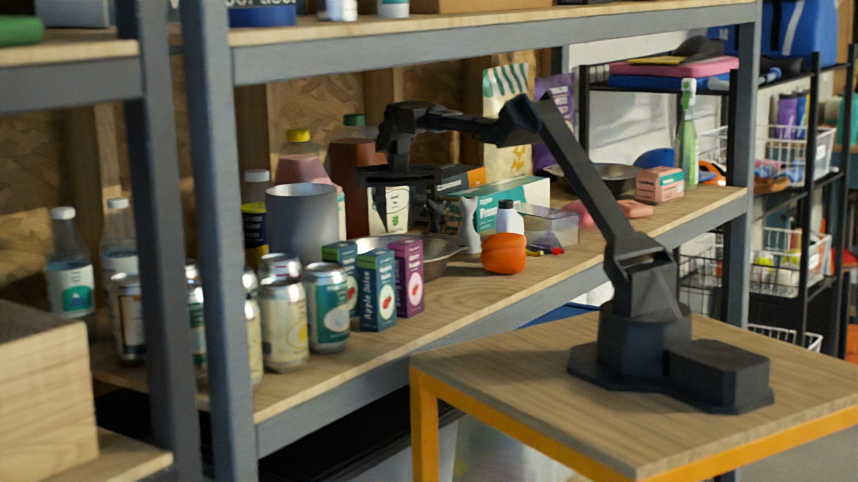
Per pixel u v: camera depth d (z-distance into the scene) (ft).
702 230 8.188
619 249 4.817
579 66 10.157
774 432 4.324
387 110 6.101
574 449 4.217
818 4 11.422
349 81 8.131
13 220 5.974
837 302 12.803
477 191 7.706
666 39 11.811
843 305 13.198
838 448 11.974
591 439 4.189
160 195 3.911
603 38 6.533
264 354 4.912
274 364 4.894
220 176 4.138
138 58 3.761
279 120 7.149
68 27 5.005
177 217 3.988
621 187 8.673
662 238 7.598
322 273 5.060
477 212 7.501
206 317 4.304
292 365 4.903
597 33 6.463
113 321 5.020
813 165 11.359
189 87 4.094
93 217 6.167
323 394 4.799
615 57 10.878
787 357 5.027
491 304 5.887
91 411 4.036
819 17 11.405
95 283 6.281
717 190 8.824
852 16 17.609
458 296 6.050
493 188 7.802
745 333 5.375
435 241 6.687
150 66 3.807
